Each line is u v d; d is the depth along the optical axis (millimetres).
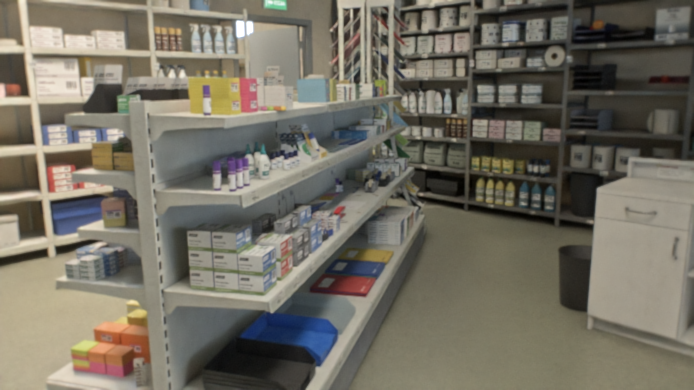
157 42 4906
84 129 4668
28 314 3349
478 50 5767
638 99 5024
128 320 2366
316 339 2352
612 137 5232
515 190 6025
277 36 7014
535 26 5153
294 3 6506
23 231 4754
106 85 1857
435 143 6219
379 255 3519
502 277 3892
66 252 4607
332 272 3215
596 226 2930
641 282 2810
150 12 4789
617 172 4773
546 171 5335
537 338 2956
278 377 2020
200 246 1864
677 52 4753
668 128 4511
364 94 3749
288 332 2418
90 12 4911
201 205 2119
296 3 6527
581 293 3264
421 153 6367
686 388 2457
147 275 1879
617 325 2976
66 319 3270
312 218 2634
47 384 2103
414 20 6147
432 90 6603
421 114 6159
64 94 4426
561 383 2511
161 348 1922
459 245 4676
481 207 6100
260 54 7313
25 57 4595
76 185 4560
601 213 2902
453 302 3458
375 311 2966
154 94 1984
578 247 3470
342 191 3626
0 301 3559
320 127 3465
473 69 5616
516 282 3791
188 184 1937
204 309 2173
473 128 5737
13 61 4536
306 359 2123
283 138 2507
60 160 4893
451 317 3236
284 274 2001
